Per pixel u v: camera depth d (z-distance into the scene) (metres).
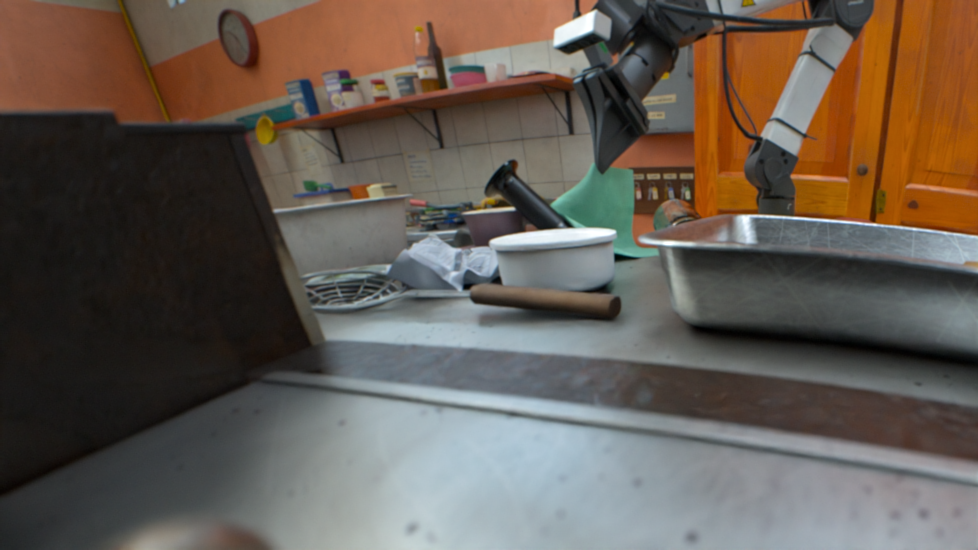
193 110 2.071
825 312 0.282
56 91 1.628
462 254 0.485
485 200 1.817
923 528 0.118
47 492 0.117
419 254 0.438
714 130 1.255
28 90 1.530
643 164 1.848
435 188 2.098
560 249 0.368
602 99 0.522
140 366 0.151
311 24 1.702
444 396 0.172
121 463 0.133
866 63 1.068
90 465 0.131
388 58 1.750
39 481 0.122
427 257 0.441
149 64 1.941
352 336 0.327
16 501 0.112
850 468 0.140
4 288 0.108
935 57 1.028
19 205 0.106
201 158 0.172
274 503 0.117
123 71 1.856
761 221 0.459
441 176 2.053
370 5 1.621
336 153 2.080
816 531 0.116
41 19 1.484
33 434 0.122
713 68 1.154
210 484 0.124
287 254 0.223
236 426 0.156
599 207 0.614
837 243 0.454
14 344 0.113
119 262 0.137
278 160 2.167
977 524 0.120
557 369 0.208
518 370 0.207
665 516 0.120
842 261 0.257
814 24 0.528
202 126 0.168
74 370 0.131
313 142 2.063
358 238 0.508
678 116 1.617
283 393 0.182
